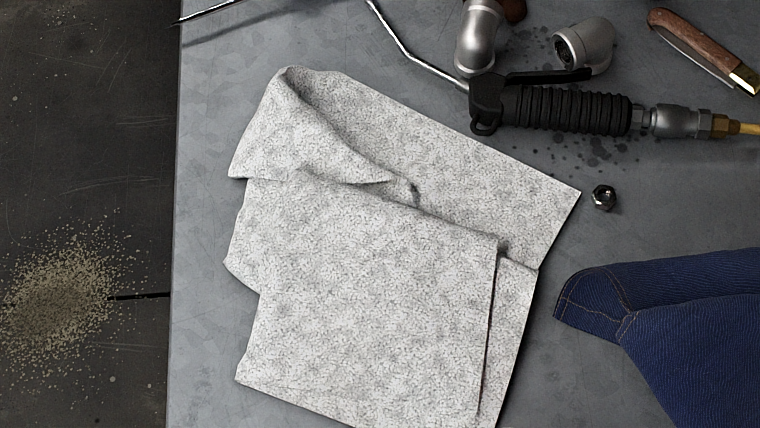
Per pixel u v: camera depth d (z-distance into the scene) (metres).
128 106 1.865
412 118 0.770
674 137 0.739
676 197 0.731
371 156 0.756
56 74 1.907
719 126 0.729
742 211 0.723
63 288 1.709
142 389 1.623
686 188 0.733
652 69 0.780
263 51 0.811
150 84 1.883
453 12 0.816
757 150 0.743
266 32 0.819
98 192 1.788
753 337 0.645
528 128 0.764
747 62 0.777
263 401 0.684
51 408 1.619
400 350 0.675
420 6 0.821
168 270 1.713
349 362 0.680
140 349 1.653
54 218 1.771
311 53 0.807
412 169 0.749
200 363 0.698
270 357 0.684
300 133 0.738
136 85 1.884
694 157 0.744
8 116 1.872
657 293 0.678
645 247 0.715
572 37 0.738
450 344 0.674
